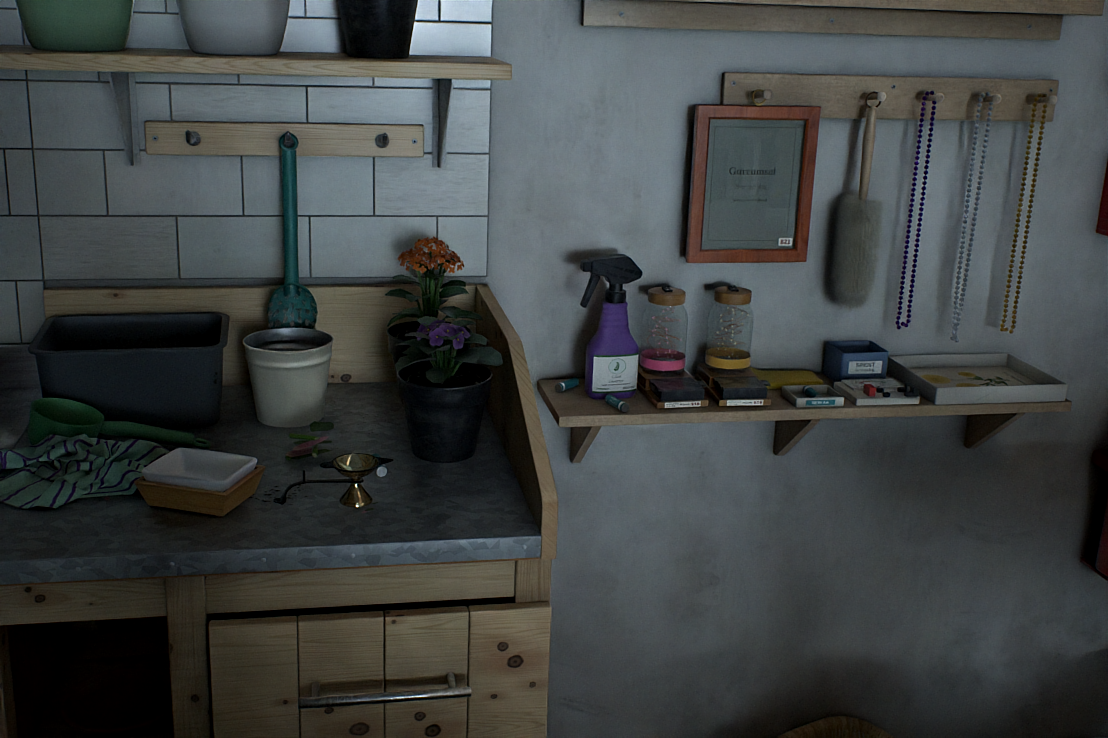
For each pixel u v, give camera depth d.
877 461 2.218
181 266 1.887
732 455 2.161
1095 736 2.494
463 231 1.951
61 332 1.829
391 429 1.767
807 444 2.182
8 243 1.831
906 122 2.042
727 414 1.925
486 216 1.954
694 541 2.197
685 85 1.956
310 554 1.390
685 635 2.250
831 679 2.336
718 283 2.063
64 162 1.813
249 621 1.411
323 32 1.827
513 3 1.872
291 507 1.490
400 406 1.866
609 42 1.915
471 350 1.621
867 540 2.262
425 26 1.850
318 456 1.655
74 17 1.601
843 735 2.293
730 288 2.001
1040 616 2.383
